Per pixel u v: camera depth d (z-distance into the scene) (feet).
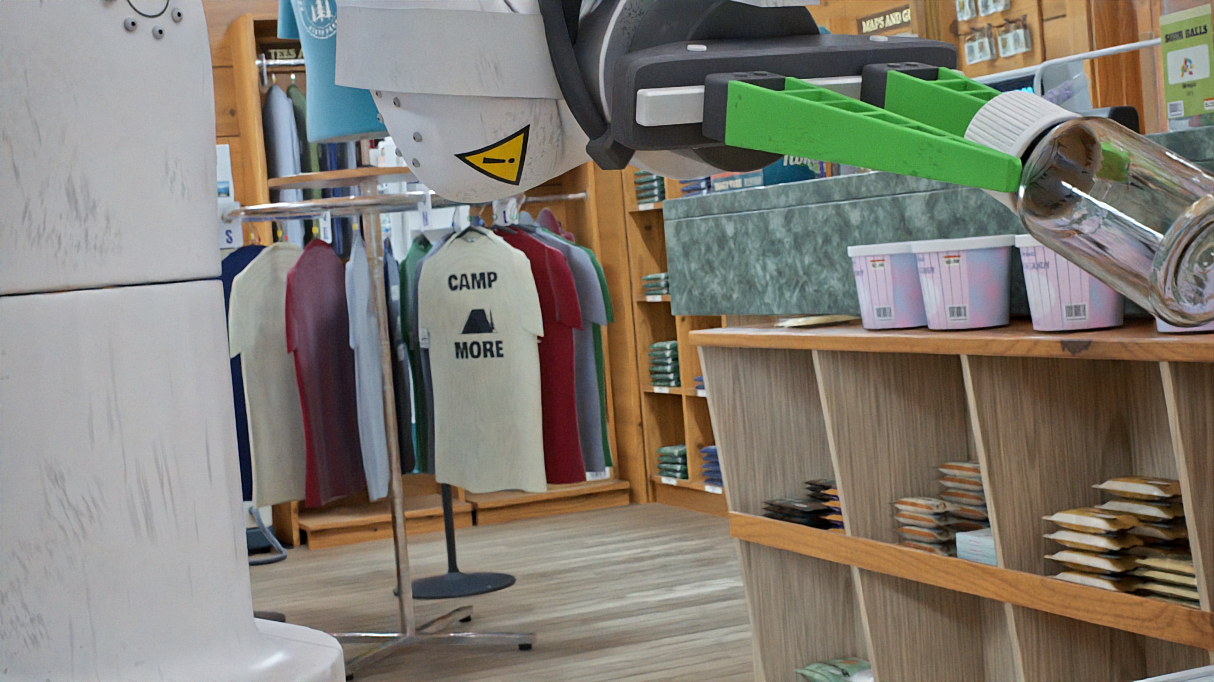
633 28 1.952
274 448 15.167
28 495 1.413
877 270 7.647
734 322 10.358
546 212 25.008
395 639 16.520
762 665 9.237
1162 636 6.273
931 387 8.284
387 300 17.147
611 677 14.957
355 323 14.596
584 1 1.993
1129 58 17.636
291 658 1.546
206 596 1.480
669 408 24.923
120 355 1.430
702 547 20.964
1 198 1.399
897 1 20.536
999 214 7.546
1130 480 6.970
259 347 15.075
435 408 16.127
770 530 8.805
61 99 1.403
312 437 14.821
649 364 24.799
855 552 8.096
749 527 9.002
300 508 24.666
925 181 8.015
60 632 1.418
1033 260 6.632
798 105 1.680
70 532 1.417
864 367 8.144
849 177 8.587
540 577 19.883
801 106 1.678
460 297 15.784
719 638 16.088
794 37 1.918
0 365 1.409
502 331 15.454
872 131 1.622
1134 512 6.932
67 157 1.408
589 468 16.218
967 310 7.188
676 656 15.524
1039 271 6.616
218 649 1.487
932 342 7.139
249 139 23.785
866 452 8.152
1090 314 6.563
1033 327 7.110
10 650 1.421
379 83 1.980
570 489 24.640
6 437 1.411
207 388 1.497
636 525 23.039
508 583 19.470
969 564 7.295
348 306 14.613
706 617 17.035
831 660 9.192
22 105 1.394
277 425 15.214
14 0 1.391
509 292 15.357
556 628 17.100
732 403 9.156
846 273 8.692
